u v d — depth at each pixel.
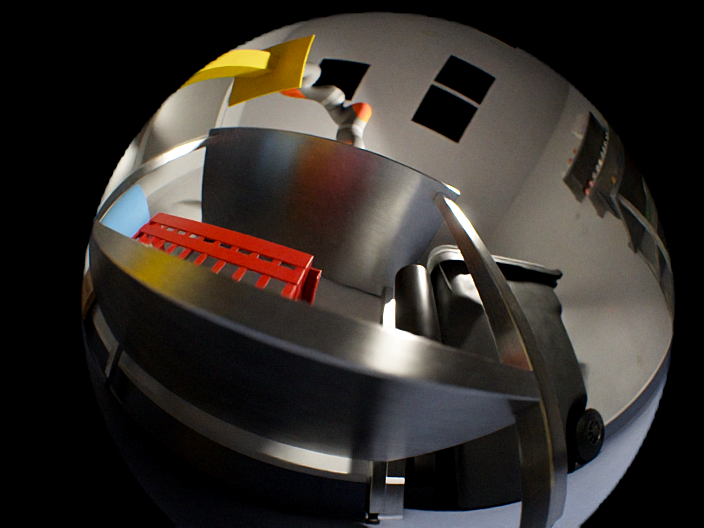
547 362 0.621
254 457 0.396
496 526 0.184
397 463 0.530
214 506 0.138
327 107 0.772
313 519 0.298
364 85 1.310
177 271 0.099
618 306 0.711
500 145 1.617
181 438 0.314
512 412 0.169
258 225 0.746
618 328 0.687
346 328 0.128
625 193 0.331
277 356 0.113
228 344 0.111
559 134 1.137
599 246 0.910
